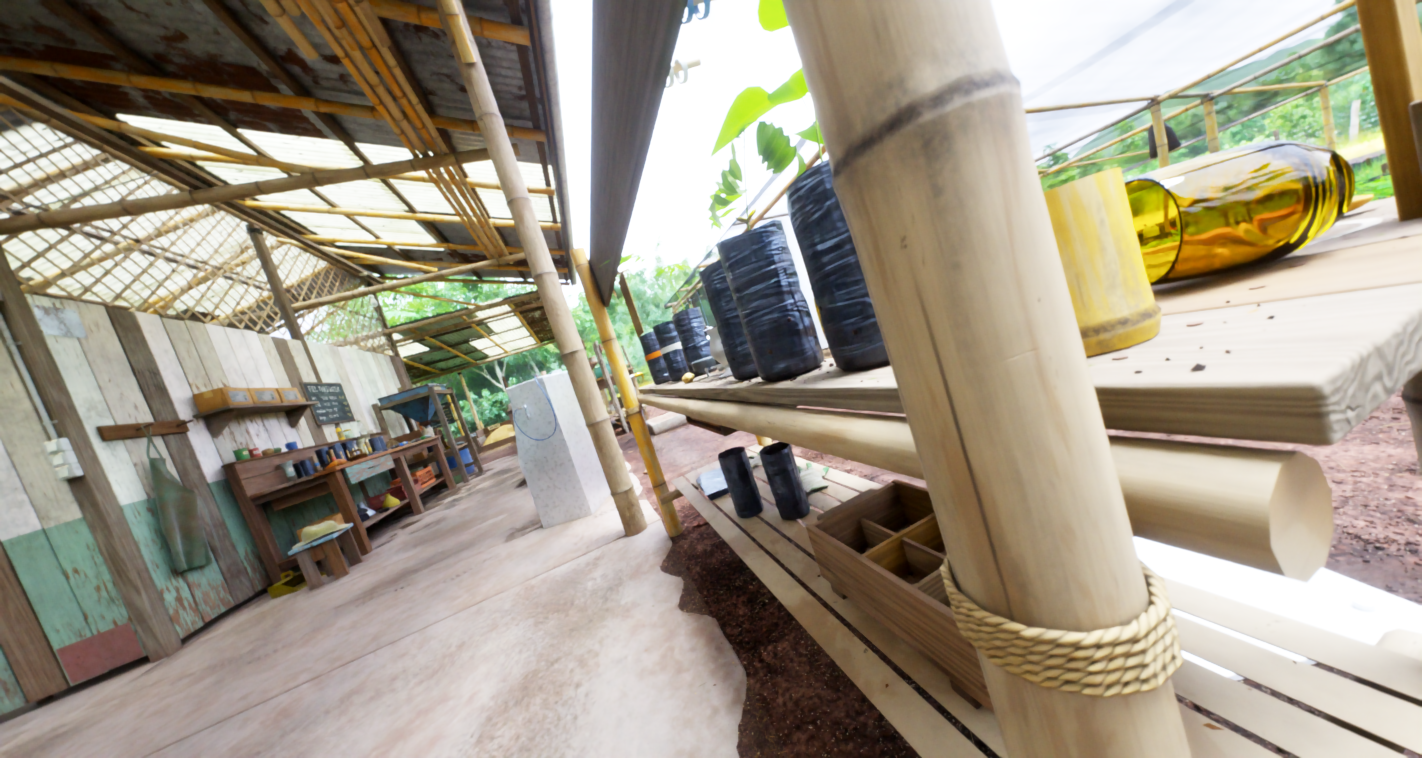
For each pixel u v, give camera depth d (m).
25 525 2.061
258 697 1.410
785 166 0.391
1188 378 0.140
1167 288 0.282
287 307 4.186
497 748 0.846
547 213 4.726
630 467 3.006
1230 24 3.688
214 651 2.037
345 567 2.656
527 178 3.914
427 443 4.755
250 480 2.904
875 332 0.339
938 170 0.119
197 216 3.843
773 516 1.039
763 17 0.322
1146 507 0.142
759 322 0.460
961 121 0.116
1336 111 22.752
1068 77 3.872
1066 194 0.187
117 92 2.649
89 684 2.183
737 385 0.573
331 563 2.627
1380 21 0.235
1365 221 0.279
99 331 2.425
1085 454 0.124
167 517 2.366
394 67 2.067
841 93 0.133
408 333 7.662
